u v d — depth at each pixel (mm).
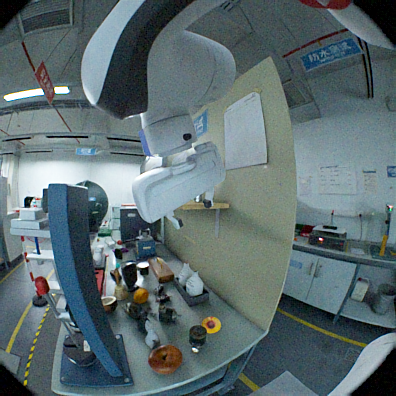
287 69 808
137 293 524
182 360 253
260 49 683
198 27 561
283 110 339
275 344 691
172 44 69
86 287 183
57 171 4018
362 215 915
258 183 447
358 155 963
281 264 351
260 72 383
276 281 355
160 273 739
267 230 410
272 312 339
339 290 708
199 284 564
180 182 248
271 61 328
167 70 81
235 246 533
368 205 868
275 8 434
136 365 210
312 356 398
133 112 105
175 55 76
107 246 1127
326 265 909
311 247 1078
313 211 1585
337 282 755
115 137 2873
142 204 207
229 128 565
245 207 498
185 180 253
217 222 636
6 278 686
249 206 481
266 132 407
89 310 160
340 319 605
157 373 195
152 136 200
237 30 549
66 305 143
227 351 282
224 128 597
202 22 514
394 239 459
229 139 568
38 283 115
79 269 170
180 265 942
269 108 383
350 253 726
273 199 395
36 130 2485
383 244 441
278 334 796
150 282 704
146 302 532
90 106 1688
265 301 374
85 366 138
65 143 4043
